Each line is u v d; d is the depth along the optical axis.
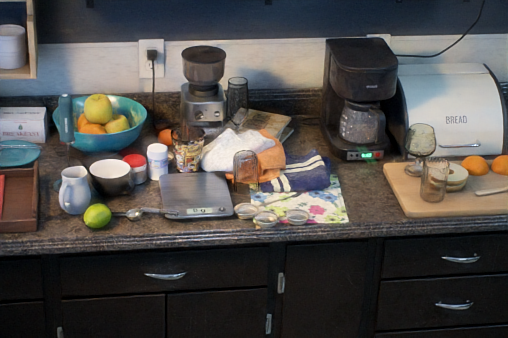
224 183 2.698
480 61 3.138
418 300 2.745
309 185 2.695
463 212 2.626
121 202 2.629
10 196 2.614
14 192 2.632
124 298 2.598
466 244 2.685
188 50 2.796
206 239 2.527
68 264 2.528
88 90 2.985
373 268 2.687
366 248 2.642
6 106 2.950
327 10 2.985
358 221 2.591
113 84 2.988
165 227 2.533
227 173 2.746
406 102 2.882
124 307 2.611
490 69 3.011
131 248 2.505
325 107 2.944
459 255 2.698
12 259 2.500
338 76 2.780
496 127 2.906
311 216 2.600
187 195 2.636
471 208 2.632
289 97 3.075
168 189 2.659
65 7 2.861
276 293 2.676
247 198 2.671
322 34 3.017
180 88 3.026
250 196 2.681
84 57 2.937
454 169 2.734
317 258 2.633
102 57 2.945
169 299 2.621
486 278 2.747
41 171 2.754
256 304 2.670
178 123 3.028
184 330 2.672
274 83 3.066
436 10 3.038
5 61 2.787
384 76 2.755
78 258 2.524
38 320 2.589
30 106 2.960
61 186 2.508
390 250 2.657
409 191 2.696
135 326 2.643
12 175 2.694
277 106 3.078
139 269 2.566
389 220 2.601
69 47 2.913
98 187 2.622
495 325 2.830
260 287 2.656
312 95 3.084
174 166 2.806
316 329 2.737
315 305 2.700
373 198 2.696
